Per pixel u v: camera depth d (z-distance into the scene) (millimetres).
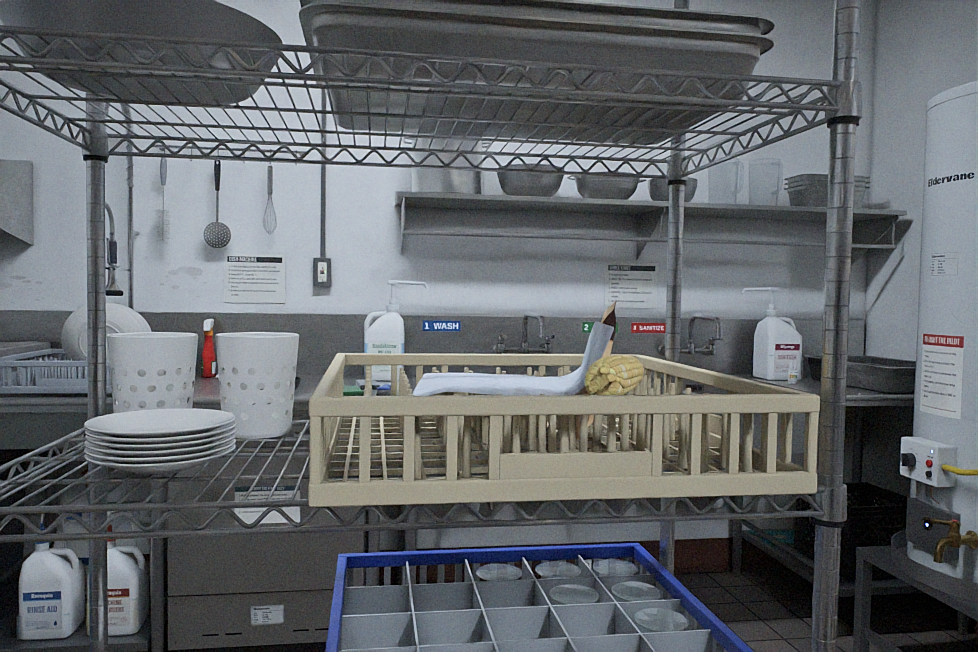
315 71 950
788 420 773
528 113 901
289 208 2971
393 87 797
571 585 1107
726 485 717
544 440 839
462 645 891
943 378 2155
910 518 2265
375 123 967
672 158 1163
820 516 767
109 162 2860
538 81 787
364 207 3016
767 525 3354
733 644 882
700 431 713
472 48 767
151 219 2893
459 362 1162
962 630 2716
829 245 762
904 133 3138
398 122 959
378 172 3018
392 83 678
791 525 3372
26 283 2835
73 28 671
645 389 1064
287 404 990
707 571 3309
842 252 755
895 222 3069
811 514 761
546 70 784
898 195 3170
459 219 3077
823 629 773
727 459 722
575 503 3211
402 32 752
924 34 3029
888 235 3230
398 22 748
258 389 1049
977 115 2062
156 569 2266
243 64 657
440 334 3057
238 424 962
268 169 2889
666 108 835
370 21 743
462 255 3086
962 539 2066
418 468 717
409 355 1150
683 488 710
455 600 1081
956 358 2116
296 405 2260
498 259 3110
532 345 3118
